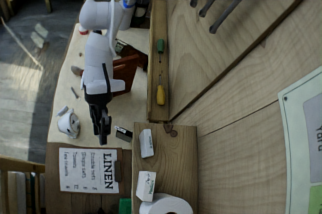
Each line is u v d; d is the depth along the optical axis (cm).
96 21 36.9
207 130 50.5
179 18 78.7
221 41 43.3
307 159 18.7
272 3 24.8
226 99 42.7
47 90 172.7
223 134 42.5
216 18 45.8
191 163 53.2
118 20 38.5
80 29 99.2
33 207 79.8
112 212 76.5
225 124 42.2
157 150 52.1
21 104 159.4
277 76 26.8
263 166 28.0
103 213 72.7
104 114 45.1
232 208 33.8
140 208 44.1
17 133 149.0
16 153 142.2
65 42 195.6
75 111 88.2
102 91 39.8
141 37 112.8
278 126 25.9
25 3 199.6
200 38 55.9
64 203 71.7
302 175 18.9
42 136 156.9
